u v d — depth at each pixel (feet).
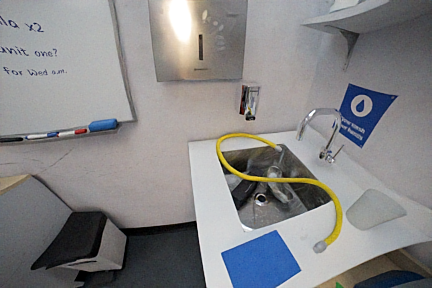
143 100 1.659
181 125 1.963
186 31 1.082
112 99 1.521
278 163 2.204
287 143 2.052
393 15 0.822
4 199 1.523
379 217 0.992
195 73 1.302
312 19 1.135
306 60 1.774
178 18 1.009
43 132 1.456
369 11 0.750
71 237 1.904
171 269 2.762
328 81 1.699
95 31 1.092
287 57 1.710
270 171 2.184
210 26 1.095
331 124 1.762
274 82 1.884
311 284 0.677
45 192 1.922
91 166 1.996
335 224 0.971
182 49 1.159
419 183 0.934
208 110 1.924
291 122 2.360
